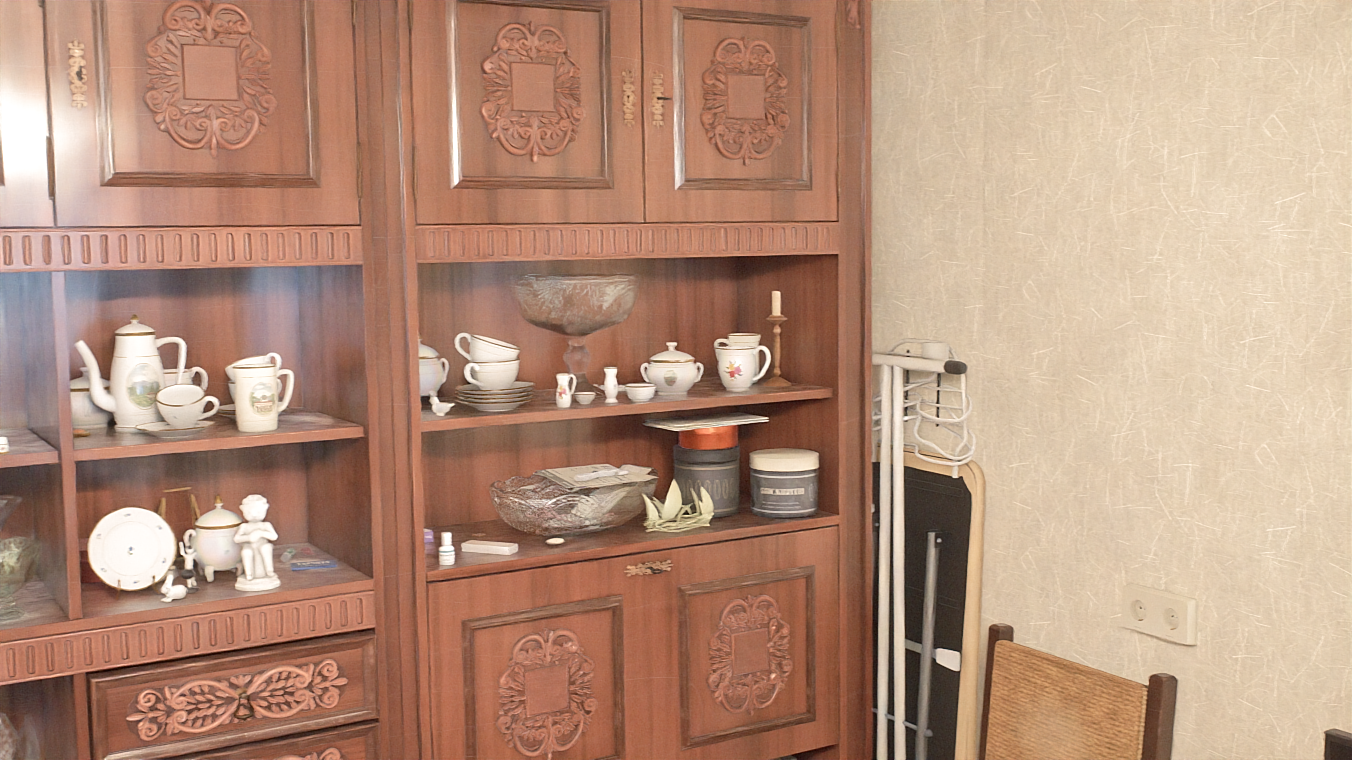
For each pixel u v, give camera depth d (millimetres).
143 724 2222
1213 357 2454
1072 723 2679
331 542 2587
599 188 2563
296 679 2341
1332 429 2272
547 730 2586
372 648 2400
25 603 2273
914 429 3048
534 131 2486
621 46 2567
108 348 2502
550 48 2491
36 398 2332
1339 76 2225
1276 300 2343
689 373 2772
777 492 2862
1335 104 2233
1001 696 2841
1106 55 2612
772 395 2811
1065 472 2759
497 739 2545
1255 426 2392
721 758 2794
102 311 2492
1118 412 2639
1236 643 2450
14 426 2434
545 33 2484
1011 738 2804
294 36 2271
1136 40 2552
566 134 2518
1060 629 2795
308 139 2288
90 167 2133
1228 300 2422
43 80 2092
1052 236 2750
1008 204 2844
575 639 2600
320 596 2360
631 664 2674
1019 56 2794
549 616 2569
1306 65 2272
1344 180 2228
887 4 3116
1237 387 2417
